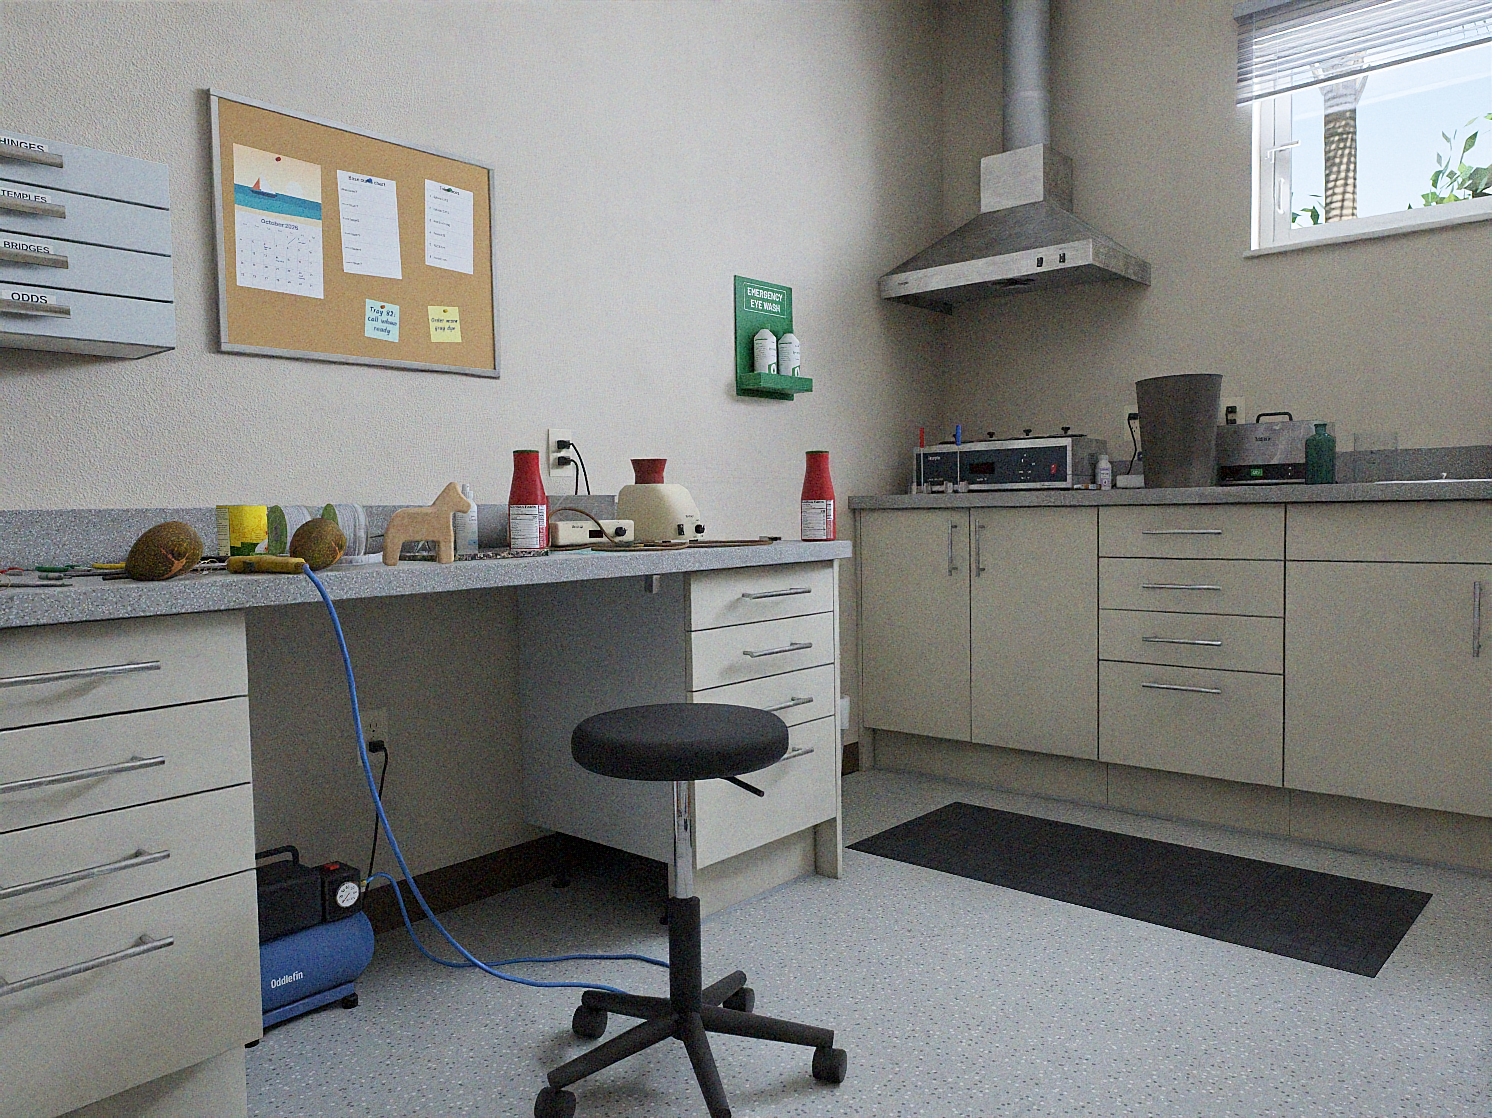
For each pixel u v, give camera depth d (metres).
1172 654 2.876
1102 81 3.504
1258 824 2.817
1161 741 2.908
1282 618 2.693
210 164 1.972
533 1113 1.581
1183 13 3.327
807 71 3.296
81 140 1.818
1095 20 3.508
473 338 2.397
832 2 3.384
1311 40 3.064
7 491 1.749
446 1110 1.594
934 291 3.662
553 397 2.586
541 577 1.813
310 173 2.106
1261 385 3.236
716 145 2.997
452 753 2.394
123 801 1.370
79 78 1.814
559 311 2.594
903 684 3.442
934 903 2.381
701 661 2.173
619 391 2.745
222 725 1.461
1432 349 2.945
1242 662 2.761
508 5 2.464
